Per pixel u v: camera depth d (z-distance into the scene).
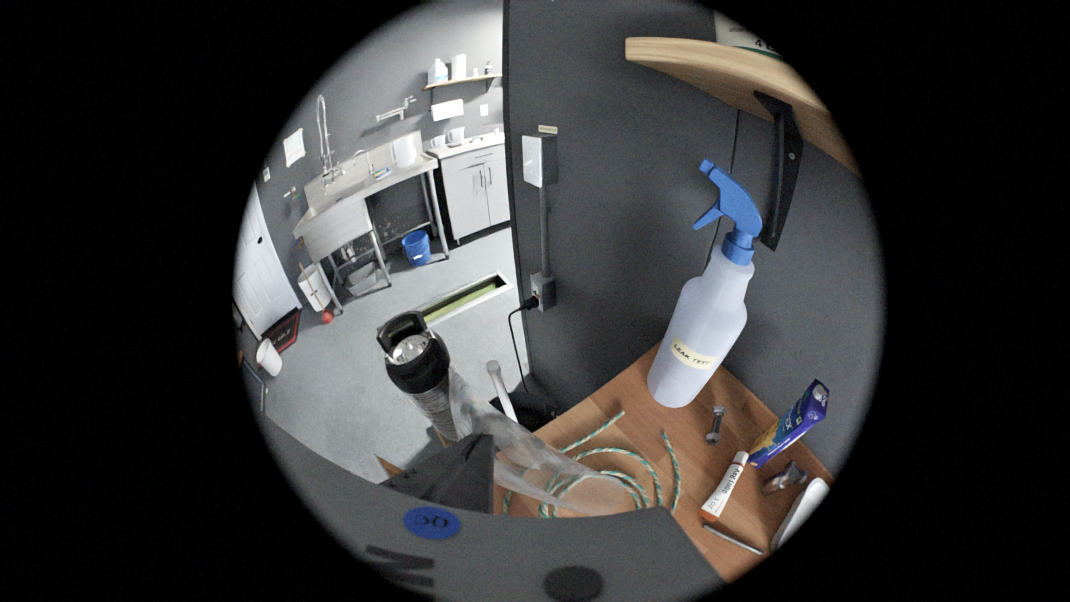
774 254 0.251
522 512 0.242
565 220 0.607
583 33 0.279
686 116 0.262
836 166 0.117
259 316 1.276
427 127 1.824
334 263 1.784
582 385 0.925
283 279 1.447
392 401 1.224
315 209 1.407
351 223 1.407
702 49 0.067
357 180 1.631
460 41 1.346
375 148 1.579
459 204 2.057
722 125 0.228
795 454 0.237
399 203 2.106
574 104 0.407
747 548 0.144
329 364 1.330
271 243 1.177
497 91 1.977
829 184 0.138
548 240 0.707
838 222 0.146
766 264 0.267
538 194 0.650
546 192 0.598
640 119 0.324
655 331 0.514
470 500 0.060
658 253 0.430
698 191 0.314
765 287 0.280
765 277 0.275
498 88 1.958
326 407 1.085
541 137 0.476
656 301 0.480
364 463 0.334
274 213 1.089
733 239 0.204
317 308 1.690
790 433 0.184
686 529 0.205
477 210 2.201
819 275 0.196
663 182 0.356
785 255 0.236
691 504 0.233
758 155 0.209
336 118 1.124
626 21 0.209
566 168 0.520
